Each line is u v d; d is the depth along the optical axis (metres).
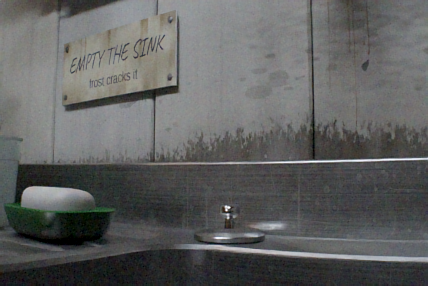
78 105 0.607
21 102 0.681
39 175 0.615
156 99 0.535
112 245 0.347
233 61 0.484
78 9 0.622
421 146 0.378
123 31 0.561
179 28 0.524
